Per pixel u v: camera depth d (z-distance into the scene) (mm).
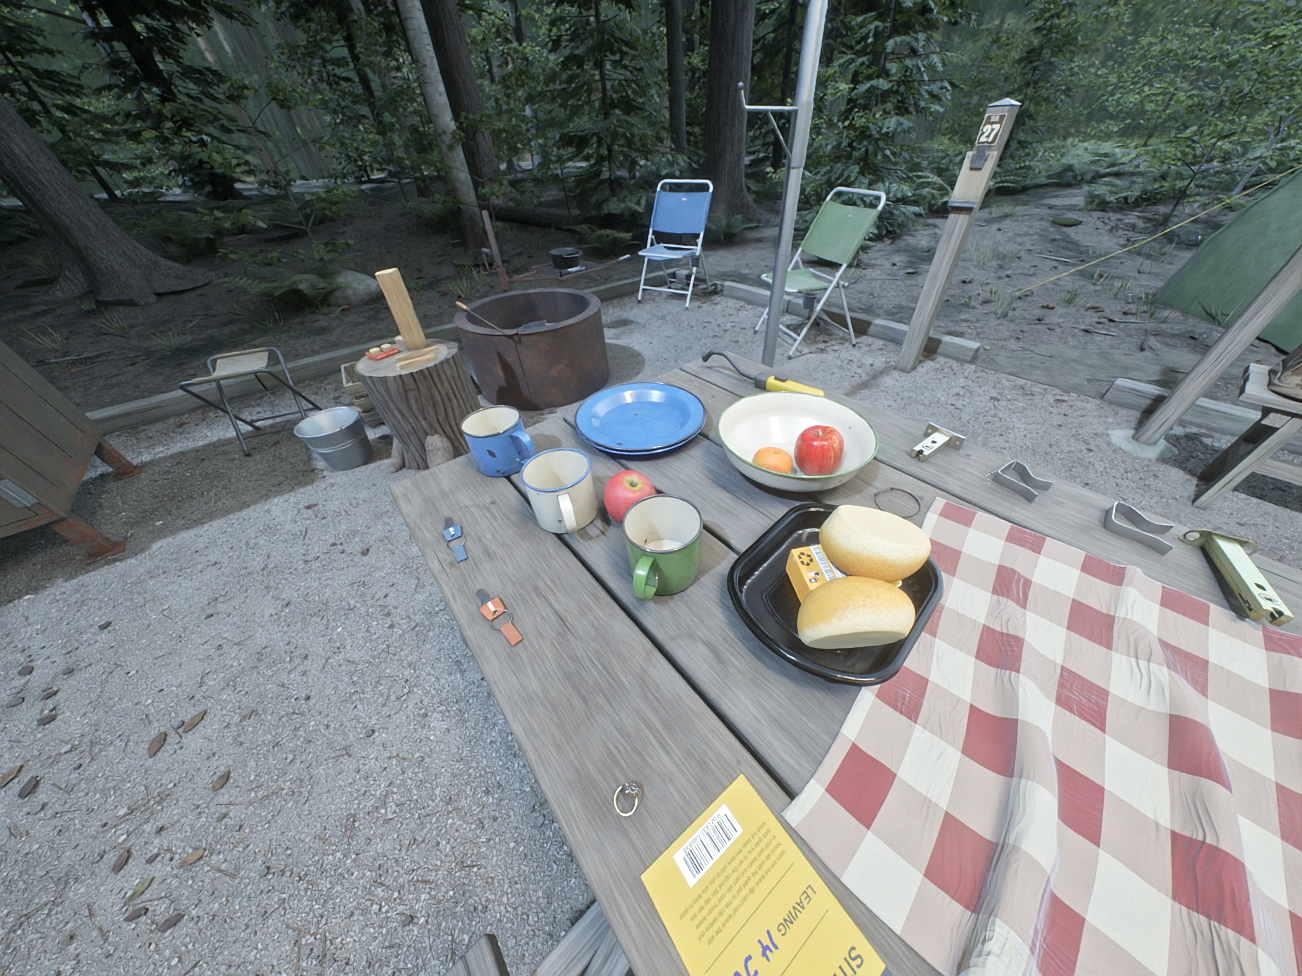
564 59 4538
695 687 394
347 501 1726
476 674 1143
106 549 1525
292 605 1336
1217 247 2785
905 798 311
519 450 620
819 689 375
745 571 460
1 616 1336
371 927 776
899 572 362
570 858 841
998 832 291
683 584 451
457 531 538
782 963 251
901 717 354
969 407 2160
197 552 1527
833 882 278
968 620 422
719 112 5349
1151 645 388
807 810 307
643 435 688
